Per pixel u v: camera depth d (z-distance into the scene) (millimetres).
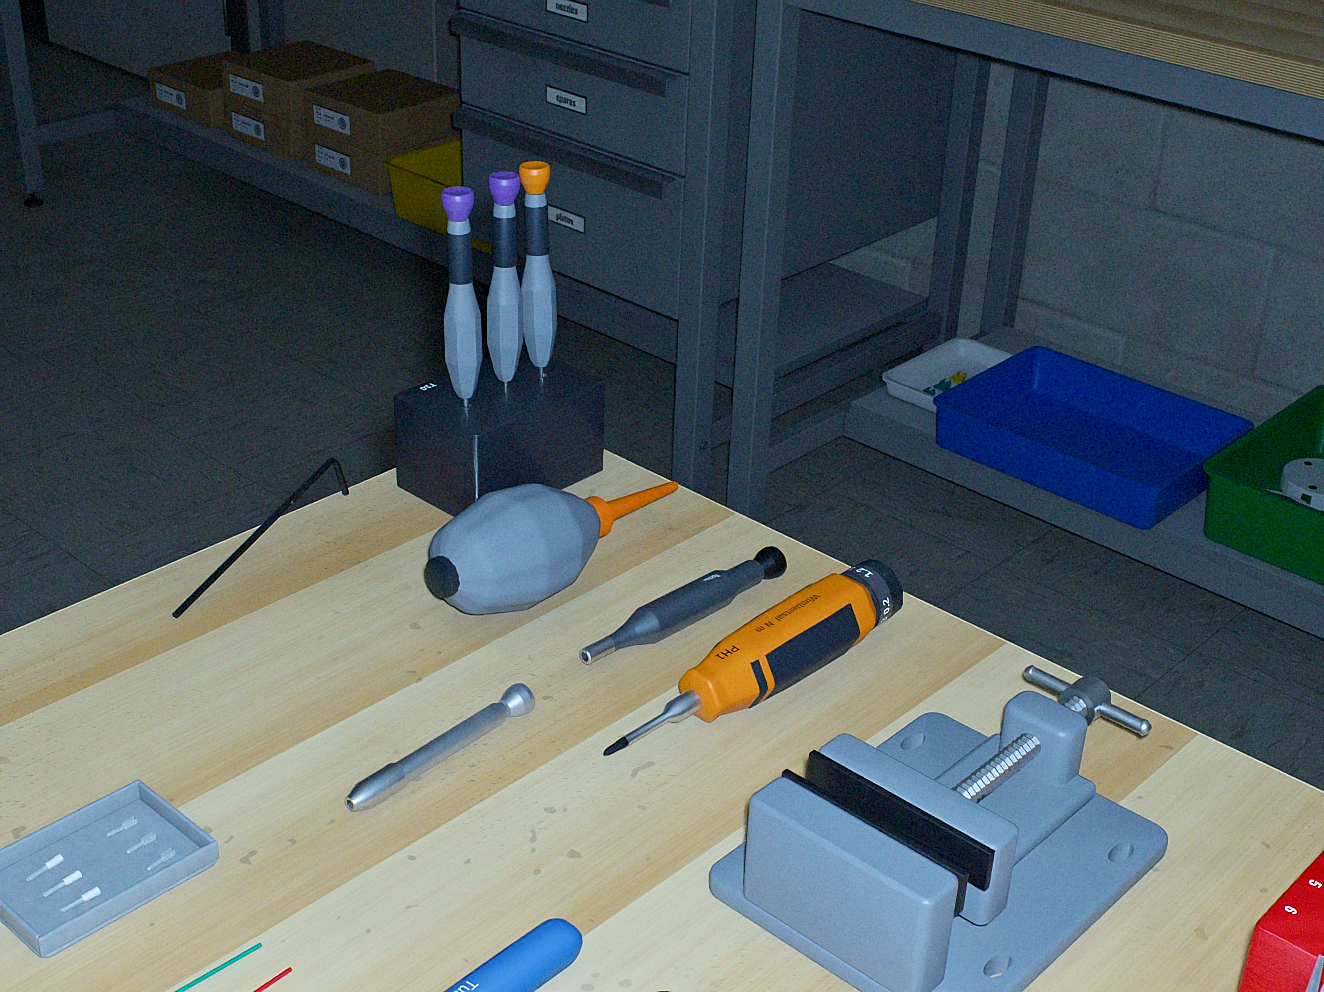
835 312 2856
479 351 832
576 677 743
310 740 700
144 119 3621
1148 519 2266
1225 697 2274
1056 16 1859
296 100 3348
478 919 616
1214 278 2614
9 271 3334
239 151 3431
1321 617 2171
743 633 726
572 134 2463
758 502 2491
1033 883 629
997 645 775
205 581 784
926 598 2454
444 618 778
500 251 829
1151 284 2688
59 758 684
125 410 2858
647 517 861
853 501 2684
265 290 3299
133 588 790
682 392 2486
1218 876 649
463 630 771
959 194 2803
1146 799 686
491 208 2635
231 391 2931
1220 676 2314
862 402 2575
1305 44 1756
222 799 667
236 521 2568
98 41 4475
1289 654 2365
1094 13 1834
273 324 3168
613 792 678
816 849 581
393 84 3333
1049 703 670
